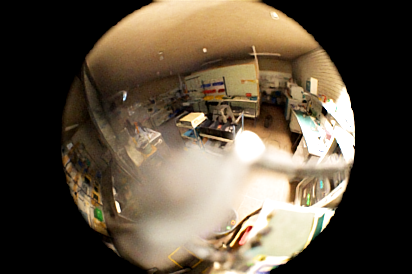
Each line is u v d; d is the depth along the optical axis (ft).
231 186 0.409
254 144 0.748
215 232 2.222
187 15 0.950
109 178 6.083
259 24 1.227
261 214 1.195
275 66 8.565
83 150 3.915
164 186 0.198
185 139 9.196
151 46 2.465
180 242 0.204
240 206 3.439
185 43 3.586
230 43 4.426
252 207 3.203
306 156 2.230
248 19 1.077
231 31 2.502
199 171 0.522
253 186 4.094
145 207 0.348
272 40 2.505
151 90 12.566
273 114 9.701
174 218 0.305
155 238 0.198
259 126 8.286
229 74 7.838
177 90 16.695
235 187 0.421
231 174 0.461
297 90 5.143
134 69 4.186
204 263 1.127
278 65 8.111
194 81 10.696
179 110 17.114
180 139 9.408
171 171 0.221
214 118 7.713
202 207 0.344
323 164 0.369
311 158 2.051
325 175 0.294
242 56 8.808
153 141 0.173
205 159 0.590
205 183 0.450
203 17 1.218
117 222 2.210
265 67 9.755
